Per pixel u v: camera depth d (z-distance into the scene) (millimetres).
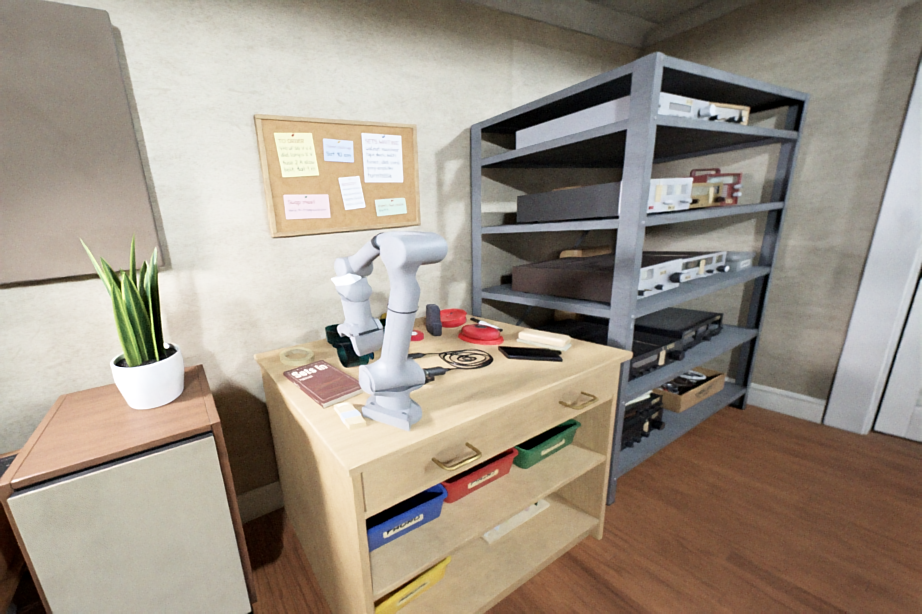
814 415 1240
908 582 719
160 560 529
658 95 725
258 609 774
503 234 1301
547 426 676
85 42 650
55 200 671
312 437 614
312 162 915
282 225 912
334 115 935
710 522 890
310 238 966
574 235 1495
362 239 1039
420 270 1157
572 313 1412
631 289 816
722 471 1053
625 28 1355
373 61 957
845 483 973
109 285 617
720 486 999
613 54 1399
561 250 1473
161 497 513
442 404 593
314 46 880
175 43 751
